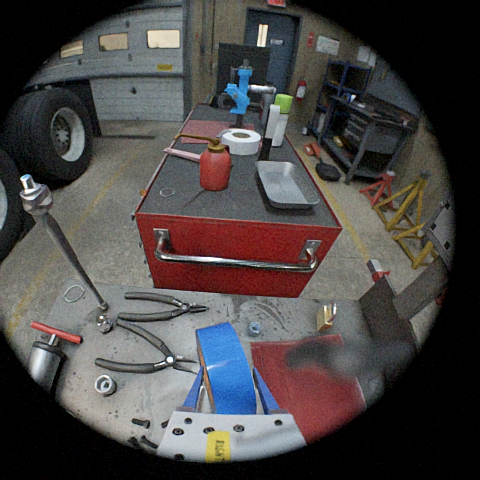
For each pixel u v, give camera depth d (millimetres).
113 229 1828
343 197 2462
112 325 377
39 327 317
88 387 294
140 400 291
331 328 394
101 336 359
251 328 375
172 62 3574
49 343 311
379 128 2231
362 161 2921
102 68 3622
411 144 2207
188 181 642
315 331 390
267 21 3179
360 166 2769
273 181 646
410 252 1728
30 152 1756
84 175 2510
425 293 261
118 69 3647
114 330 370
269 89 928
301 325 399
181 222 519
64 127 2175
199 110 1328
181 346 360
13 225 1541
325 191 2534
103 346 347
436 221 239
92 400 280
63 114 2139
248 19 3152
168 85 3855
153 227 536
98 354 335
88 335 358
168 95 3984
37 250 1586
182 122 4322
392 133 2248
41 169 1920
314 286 1505
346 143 3165
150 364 322
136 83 3831
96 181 2413
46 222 237
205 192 601
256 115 1316
